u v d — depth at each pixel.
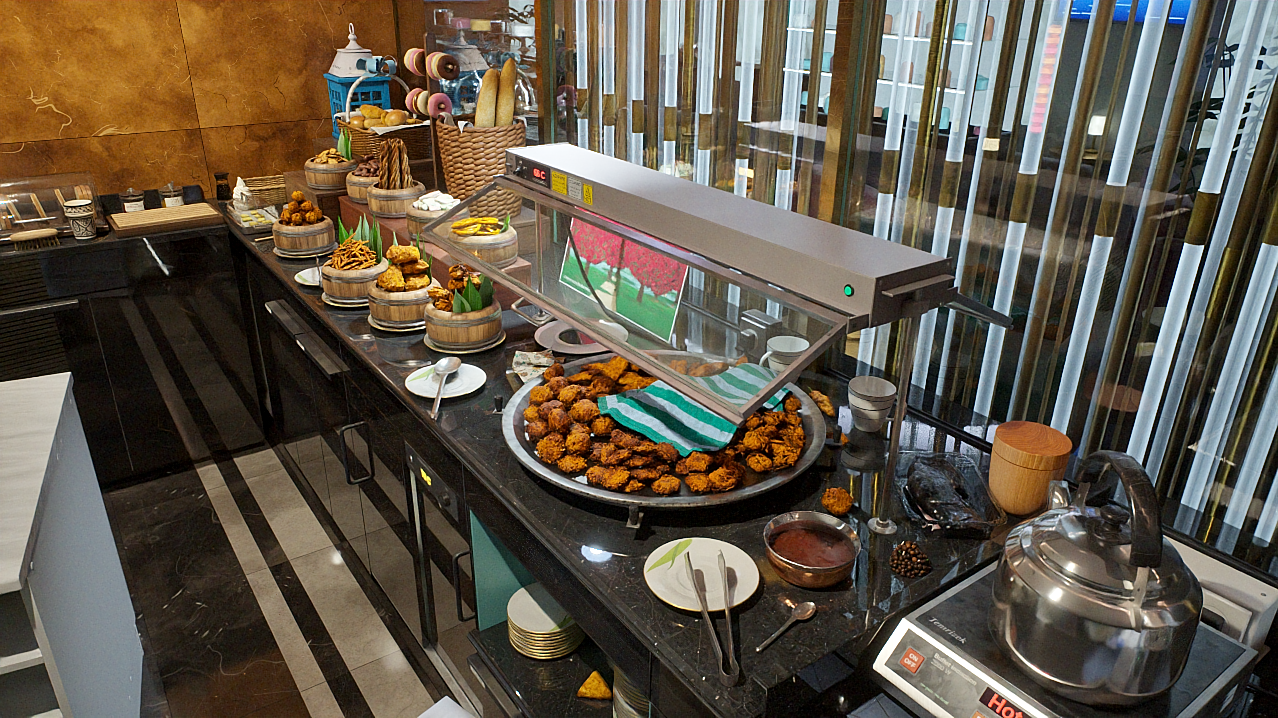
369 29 3.580
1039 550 1.069
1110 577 1.001
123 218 3.017
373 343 2.136
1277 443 1.931
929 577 1.263
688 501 1.413
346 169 3.017
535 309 2.367
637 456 1.500
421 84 3.783
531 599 1.932
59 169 3.122
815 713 1.154
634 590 1.299
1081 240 1.783
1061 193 1.702
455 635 2.171
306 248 2.714
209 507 3.121
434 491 1.968
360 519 2.628
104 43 3.074
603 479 1.467
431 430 1.768
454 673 2.255
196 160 3.370
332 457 2.749
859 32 1.726
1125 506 1.513
